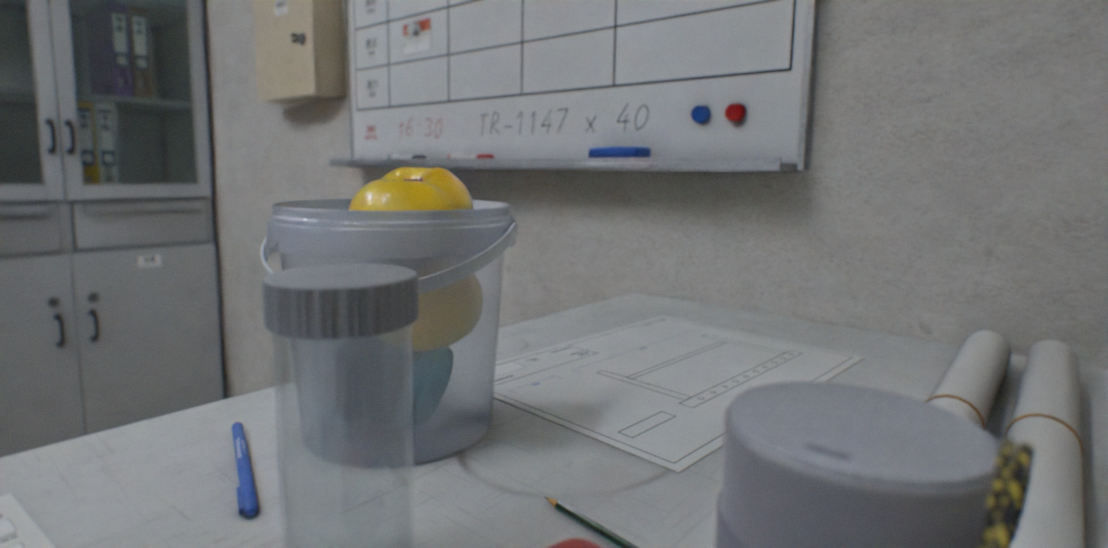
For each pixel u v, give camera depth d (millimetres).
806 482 185
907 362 744
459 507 411
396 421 494
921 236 848
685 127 1043
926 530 174
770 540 196
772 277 988
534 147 1266
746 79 968
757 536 200
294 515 399
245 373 2326
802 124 915
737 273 1026
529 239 1323
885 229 876
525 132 1278
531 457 484
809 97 910
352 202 453
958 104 808
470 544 371
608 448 502
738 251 1021
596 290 1219
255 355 2256
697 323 918
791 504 189
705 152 1023
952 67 808
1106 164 720
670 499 425
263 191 2101
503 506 413
